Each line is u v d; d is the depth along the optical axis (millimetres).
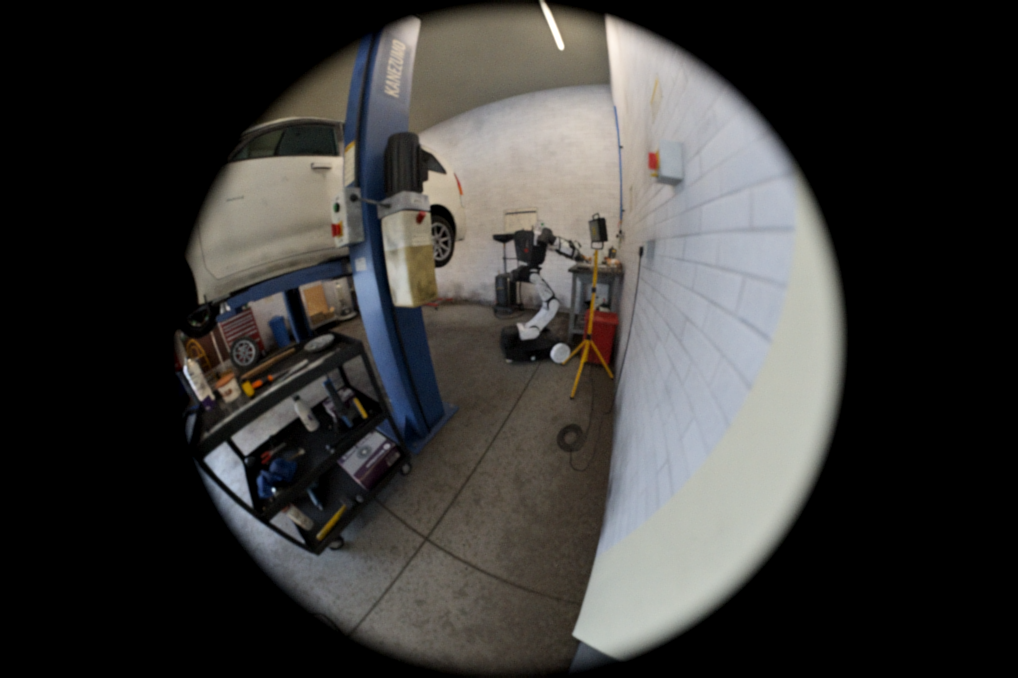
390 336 957
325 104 1244
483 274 4033
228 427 229
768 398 140
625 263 1905
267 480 367
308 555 419
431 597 441
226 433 219
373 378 759
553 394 1691
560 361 2126
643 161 849
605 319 1873
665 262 655
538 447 1222
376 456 875
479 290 4218
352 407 767
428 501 880
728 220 233
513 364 2143
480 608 422
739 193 179
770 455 109
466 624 351
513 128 2586
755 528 79
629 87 707
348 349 641
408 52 408
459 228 2370
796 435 79
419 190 719
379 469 856
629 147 1228
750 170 132
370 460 847
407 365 1062
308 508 575
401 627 285
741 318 221
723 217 248
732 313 248
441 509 846
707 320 342
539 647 261
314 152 1067
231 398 345
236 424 256
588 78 1605
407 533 701
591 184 2613
